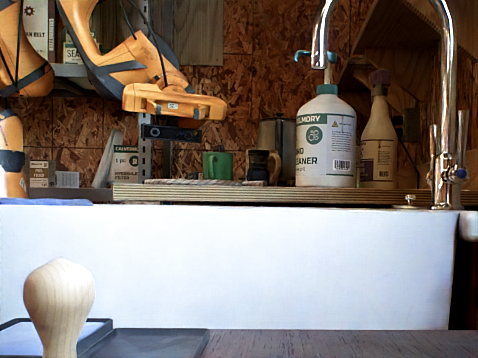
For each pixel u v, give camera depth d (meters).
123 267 0.563
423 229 0.575
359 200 1.163
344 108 1.181
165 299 0.568
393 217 0.573
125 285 0.565
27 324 0.423
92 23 2.389
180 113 1.165
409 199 1.070
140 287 0.566
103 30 2.392
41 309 0.262
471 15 1.194
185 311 0.570
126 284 0.565
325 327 0.579
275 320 0.576
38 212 0.554
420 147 1.791
